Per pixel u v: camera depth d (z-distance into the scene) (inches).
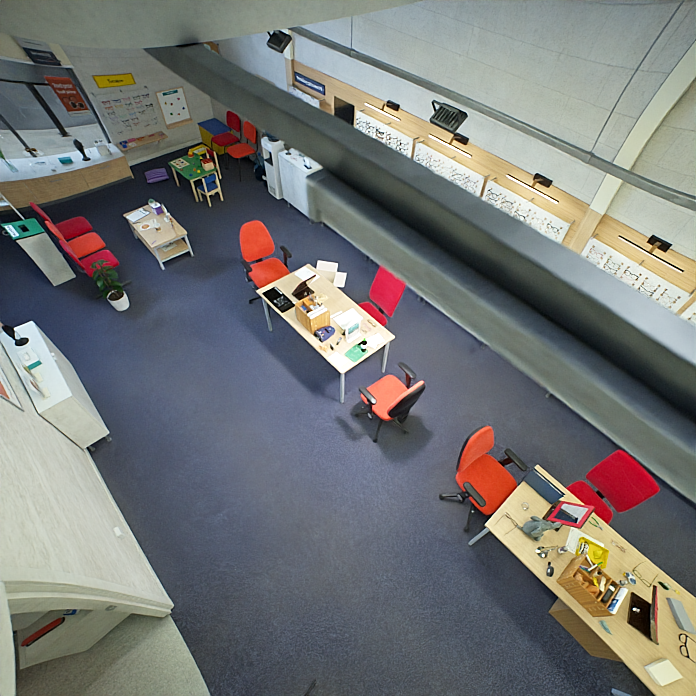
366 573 145.74
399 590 142.93
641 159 123.76
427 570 147.35
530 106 139.98
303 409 184.55
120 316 212.16
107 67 261.69
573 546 127.26
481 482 146.69
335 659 129.31
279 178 271.87
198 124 313.86
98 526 120.65
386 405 165.16
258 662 127.59
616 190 131.99
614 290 14.67
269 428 178.01
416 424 182.99
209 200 270.99
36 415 134.34
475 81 149.86
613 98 121.46
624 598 118.82
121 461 165.40
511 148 154.18
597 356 15.35
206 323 212.41
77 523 107.28
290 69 220.55
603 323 14.59
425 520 158.01
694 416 13.70
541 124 140.57
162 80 282.44
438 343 212.81
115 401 181.92
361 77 189.74
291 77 223.63
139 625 131.80
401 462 171.69
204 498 158.59
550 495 132.72
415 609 139.50
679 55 110.86
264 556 147.30
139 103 277.69
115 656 127.44
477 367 204.53
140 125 290.26
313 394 189.66
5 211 256.87
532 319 16.34
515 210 161.65
